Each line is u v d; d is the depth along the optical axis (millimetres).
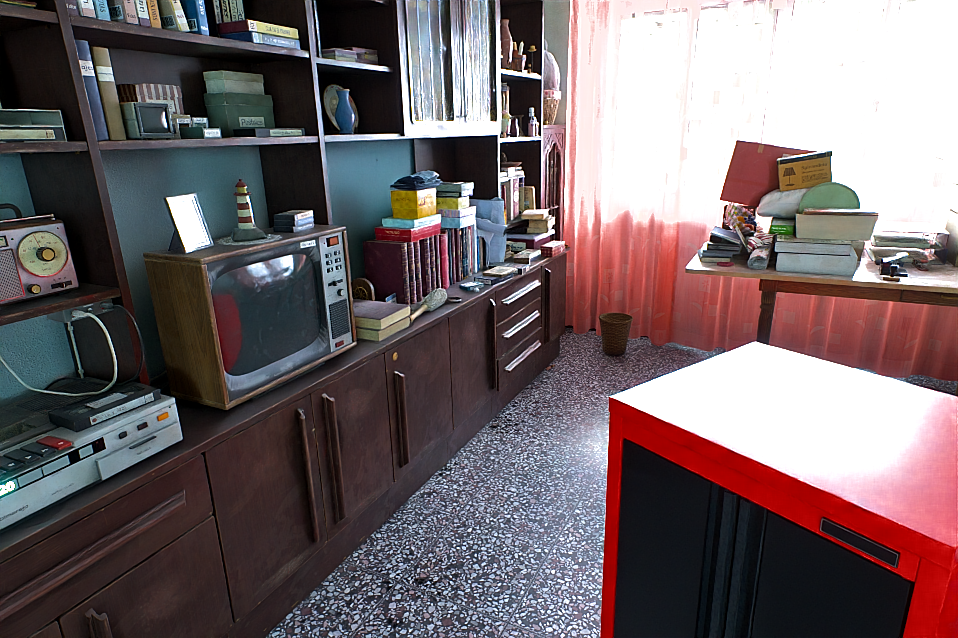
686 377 1376
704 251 3102
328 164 2398
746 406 1229
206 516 1512
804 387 1310
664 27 3745
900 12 3225
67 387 1498
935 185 3105
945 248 2850
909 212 3242
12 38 1340
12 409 1387
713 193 3633
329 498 1937
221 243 1630
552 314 3639
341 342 1939
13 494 1144
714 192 3628
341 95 2122
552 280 3566
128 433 1332
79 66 1296
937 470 993
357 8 2248
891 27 3250
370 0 2118
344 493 1960
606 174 3875
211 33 1760
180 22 1502
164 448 1421
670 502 1216
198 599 1523
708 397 1273
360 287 2377
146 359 1809
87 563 1230
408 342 2242
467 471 2637
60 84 1311
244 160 2039
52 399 1433
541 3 3387
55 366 1587
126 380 1528
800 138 3609
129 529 1318
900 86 3076
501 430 2988
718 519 1154
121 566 1326
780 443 1085
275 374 1705
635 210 3882
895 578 891
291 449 1753
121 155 1673
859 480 970
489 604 1899
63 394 1452
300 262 1753
